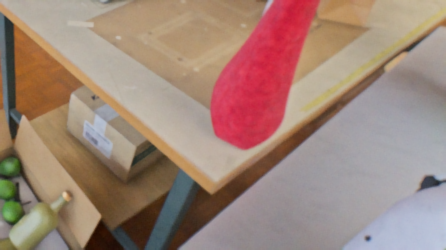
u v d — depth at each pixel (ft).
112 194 4.124
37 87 6.467
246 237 1.894
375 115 2.497
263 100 2.141
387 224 1.297
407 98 2.611
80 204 3.484
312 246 1.857
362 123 2.446
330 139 2.352
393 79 2.758
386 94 2.643
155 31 3.338
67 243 3.856
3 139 4.354
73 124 4.630
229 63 2.384
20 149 4.302
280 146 5.471
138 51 3.125
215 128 2.405
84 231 3.474
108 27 3.393
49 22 3.469
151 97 2.723
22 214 3.953
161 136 2.455
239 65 2.206
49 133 4.778
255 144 2.298
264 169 5.181
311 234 1.902
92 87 2.899
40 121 4.931
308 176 2.154
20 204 4.102
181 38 3.255
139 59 3.046
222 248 1.855
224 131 2.357
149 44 3.196
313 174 2.164
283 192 2.080
